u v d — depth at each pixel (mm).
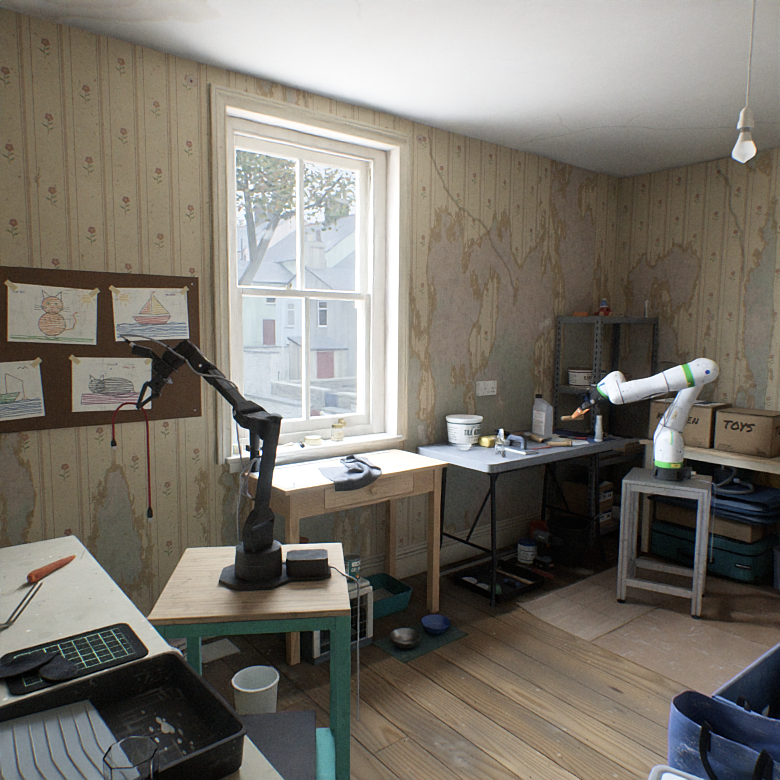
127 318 2566
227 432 2878
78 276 2441
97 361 2510
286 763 1727
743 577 3588
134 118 2523
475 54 2560
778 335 3896
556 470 4474
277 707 2393
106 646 1274
